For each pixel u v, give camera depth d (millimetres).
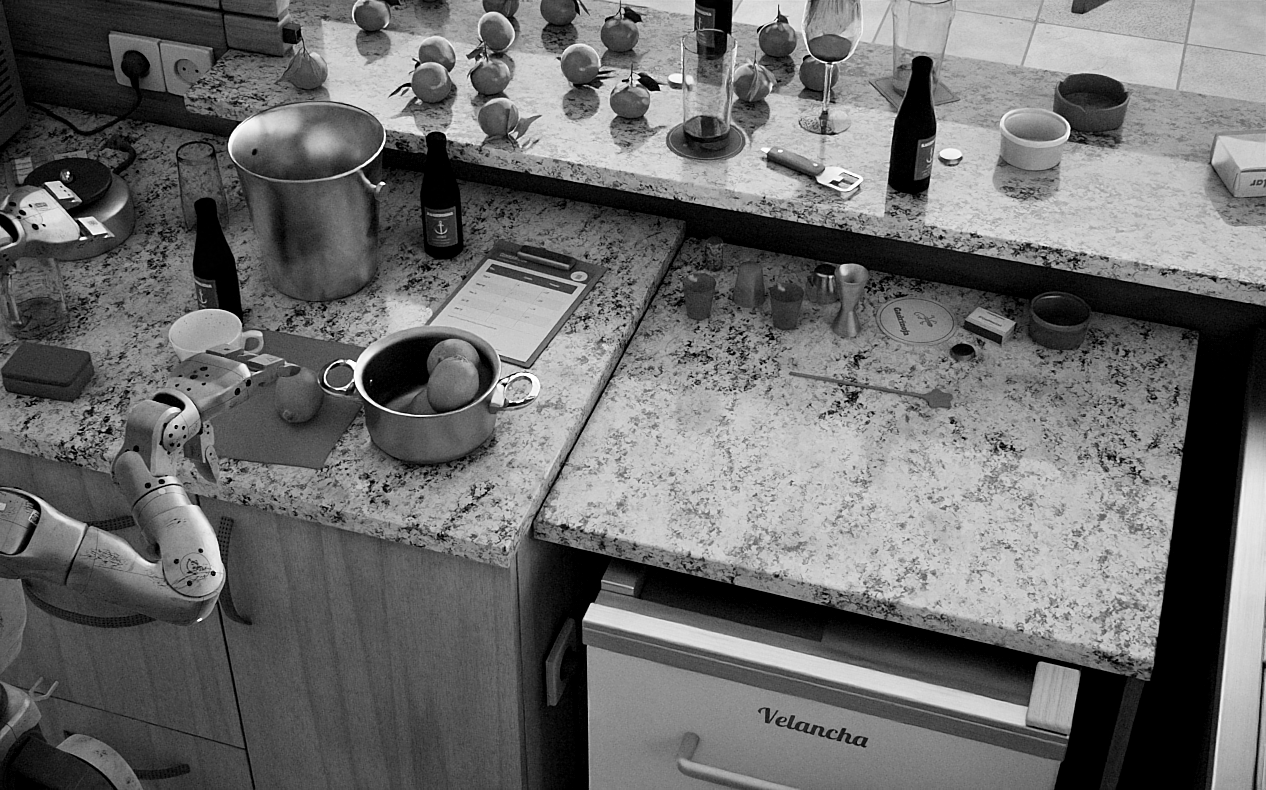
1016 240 2261
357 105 2518
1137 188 2354
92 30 2697
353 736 2385
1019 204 2324
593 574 2469
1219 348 2410
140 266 2470
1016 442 2223
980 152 2422
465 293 2414
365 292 2423
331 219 2311
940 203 2326
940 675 2004
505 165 2440
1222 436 2491
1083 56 4834
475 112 2503
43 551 1797
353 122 2409
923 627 2021
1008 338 2386
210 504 2192
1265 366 2286
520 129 2435
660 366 2340
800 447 2216
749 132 2462
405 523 2075
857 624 2064
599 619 2054
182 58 2657
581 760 2621
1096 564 2058
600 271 2455
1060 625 1985
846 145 2436
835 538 2091
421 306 2399
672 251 2519
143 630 2392
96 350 2325
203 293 2317
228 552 2237
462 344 2155
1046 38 4912
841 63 2611
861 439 2227
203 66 2654
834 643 2042
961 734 1968
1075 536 2094
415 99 2531
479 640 2185
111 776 2098
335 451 2172
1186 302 2384
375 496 2110
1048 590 2026
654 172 2384
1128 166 2395
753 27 2695
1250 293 2198
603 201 2586
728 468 2186
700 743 2122
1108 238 2265
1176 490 2157
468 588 2134
